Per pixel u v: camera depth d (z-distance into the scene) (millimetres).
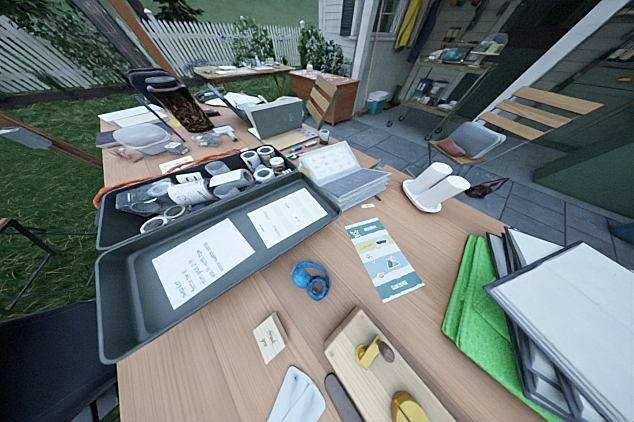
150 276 182
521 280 172
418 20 1823
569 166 1258
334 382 161
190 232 217
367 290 223
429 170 285
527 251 208
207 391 157
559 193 1373
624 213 1204
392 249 265
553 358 132
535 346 146
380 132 2090
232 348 178
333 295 217
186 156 431
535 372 138
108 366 301
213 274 189
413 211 324
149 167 394
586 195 1283
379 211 321
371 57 1878
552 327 143
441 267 248
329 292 219
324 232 284
